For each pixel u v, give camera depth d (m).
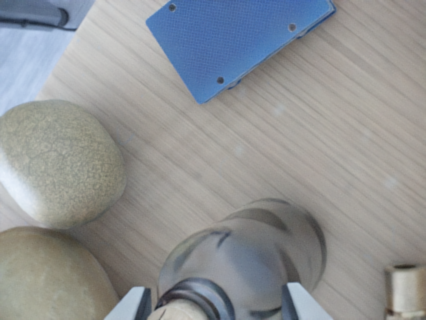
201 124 0.293
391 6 0.266
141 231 0.306
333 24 0.273
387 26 0.267
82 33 0.306
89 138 0.275
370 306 0.279
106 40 0.303
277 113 0.283
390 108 0.269
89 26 0.304
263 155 0.286
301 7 0.261
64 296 0.264
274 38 0.265
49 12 1.203
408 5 0.264
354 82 0.273
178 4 0.275
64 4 1.269
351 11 0.270
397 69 0.267
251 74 0.285
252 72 0.284
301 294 0.209
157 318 0.195
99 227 0.312
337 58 0.274
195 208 0.298
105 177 0.273
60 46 1.280
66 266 0.274
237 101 0.288
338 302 0.283
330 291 0.283
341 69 0.274
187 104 0.294
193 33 0.275
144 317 0.201
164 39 0.278
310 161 0.281
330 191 0.279
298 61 0.278
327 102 0.276
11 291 0.263
